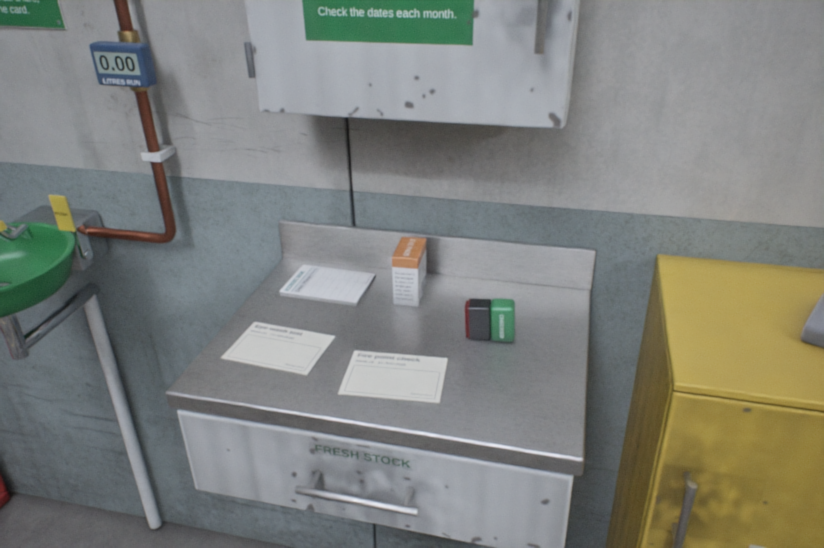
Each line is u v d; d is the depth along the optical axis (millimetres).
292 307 1190
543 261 1214
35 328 1377
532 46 892
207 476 1067
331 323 1144
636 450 1163
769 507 923
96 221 1422
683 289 1063
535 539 954
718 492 933
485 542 983
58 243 1357
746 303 1025
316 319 1155
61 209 1236
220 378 1021
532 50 895
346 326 1135
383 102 980
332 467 985
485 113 951
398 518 1005
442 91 951
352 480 988
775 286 1066
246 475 1043
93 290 1519
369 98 982
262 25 969
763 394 845
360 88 978
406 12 911
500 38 897
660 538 1000
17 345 1329
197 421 1010
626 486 1253
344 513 1028
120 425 1696
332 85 987
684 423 892
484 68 921
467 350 1069
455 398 969
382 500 993
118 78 1166
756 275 1096
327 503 1028
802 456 872
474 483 931
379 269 1303
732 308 1013
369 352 1065
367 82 971
